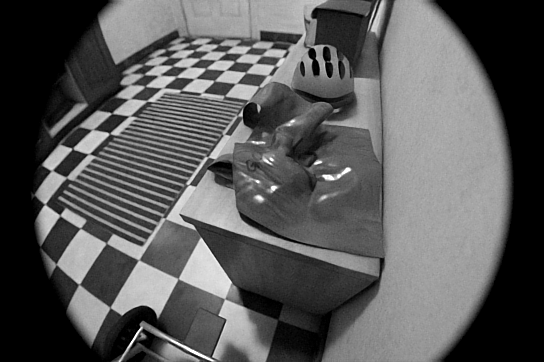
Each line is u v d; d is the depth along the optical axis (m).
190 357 0.613
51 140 1.247
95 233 0.883
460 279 0.146
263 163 0.349
